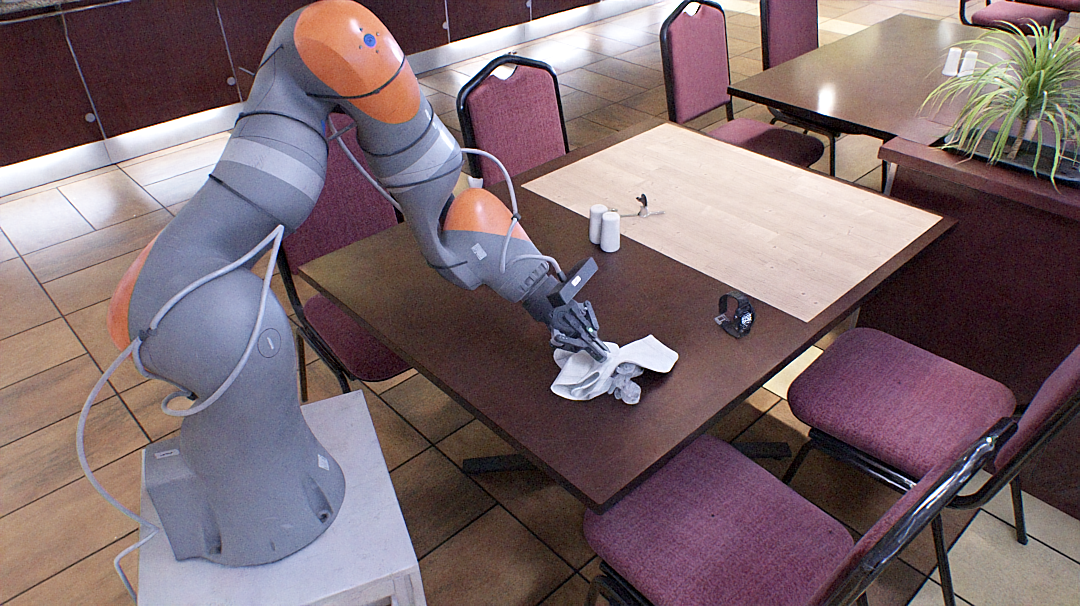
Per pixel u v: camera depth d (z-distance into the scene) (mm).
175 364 939
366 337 1959
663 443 1254
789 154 2804
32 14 3442
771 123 3330
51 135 3688
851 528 2011
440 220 1889
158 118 3989
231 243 1022
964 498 1549
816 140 2906
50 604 1881
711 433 2304
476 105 2281
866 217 1848
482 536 2016
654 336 1488
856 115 2373
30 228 3460
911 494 978
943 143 1995
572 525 2038
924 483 996
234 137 1016
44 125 3650
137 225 3459
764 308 1554
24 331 2819
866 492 2105
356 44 1015
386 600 1732
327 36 1008
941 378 1773
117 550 2008
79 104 3715
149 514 1203
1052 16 4161
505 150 2384
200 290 936
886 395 1730
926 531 1994
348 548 1142
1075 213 1661
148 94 3909
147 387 2541
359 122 1104
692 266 1688
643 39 5579
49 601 1888
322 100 1107
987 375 1998
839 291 1596
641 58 5224
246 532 1101
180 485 1079
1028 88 1751
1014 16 4178
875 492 2104
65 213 3571
